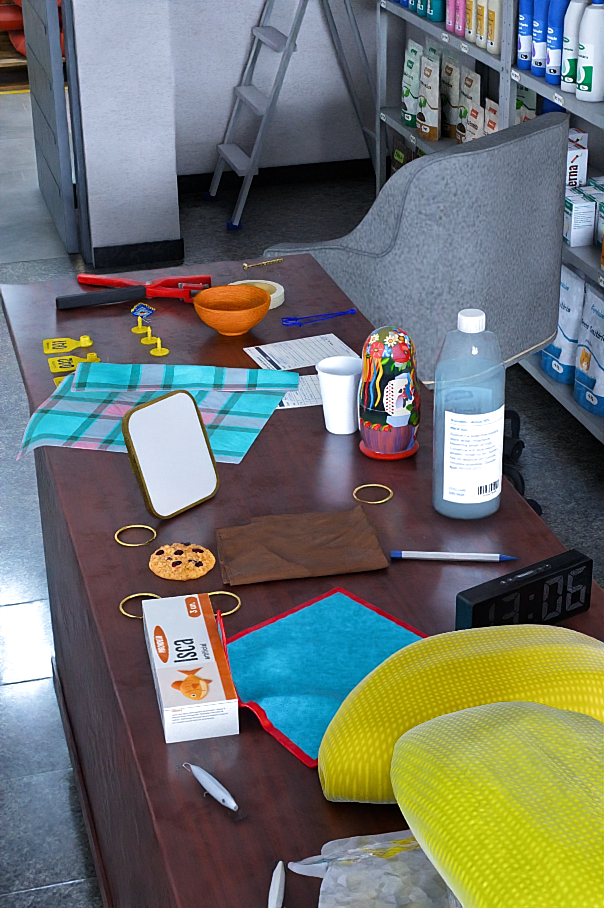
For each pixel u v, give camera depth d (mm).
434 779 1106
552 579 1645
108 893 2409
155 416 1897
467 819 1061
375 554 1788
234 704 1494
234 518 1903
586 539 3705
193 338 2437
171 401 1915
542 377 4339
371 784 1374
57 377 2304
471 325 1802
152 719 1534
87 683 2309
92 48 5215
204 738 1504
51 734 3051
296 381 2268
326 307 2548
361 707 1398
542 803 1057
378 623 1678
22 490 3992
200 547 1820
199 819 1396
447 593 1736
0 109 7689
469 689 1364
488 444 1845
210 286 2617
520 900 996
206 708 1490
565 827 1033
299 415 2170
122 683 1591
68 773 2939
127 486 1986
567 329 4219
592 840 1022
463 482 1862
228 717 1499
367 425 2023
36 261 5609
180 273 2712
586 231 4067
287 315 2519
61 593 2598
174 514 1906
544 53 4118
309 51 6230
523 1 4166
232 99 6230
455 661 1393
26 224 6002
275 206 6150
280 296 2555
